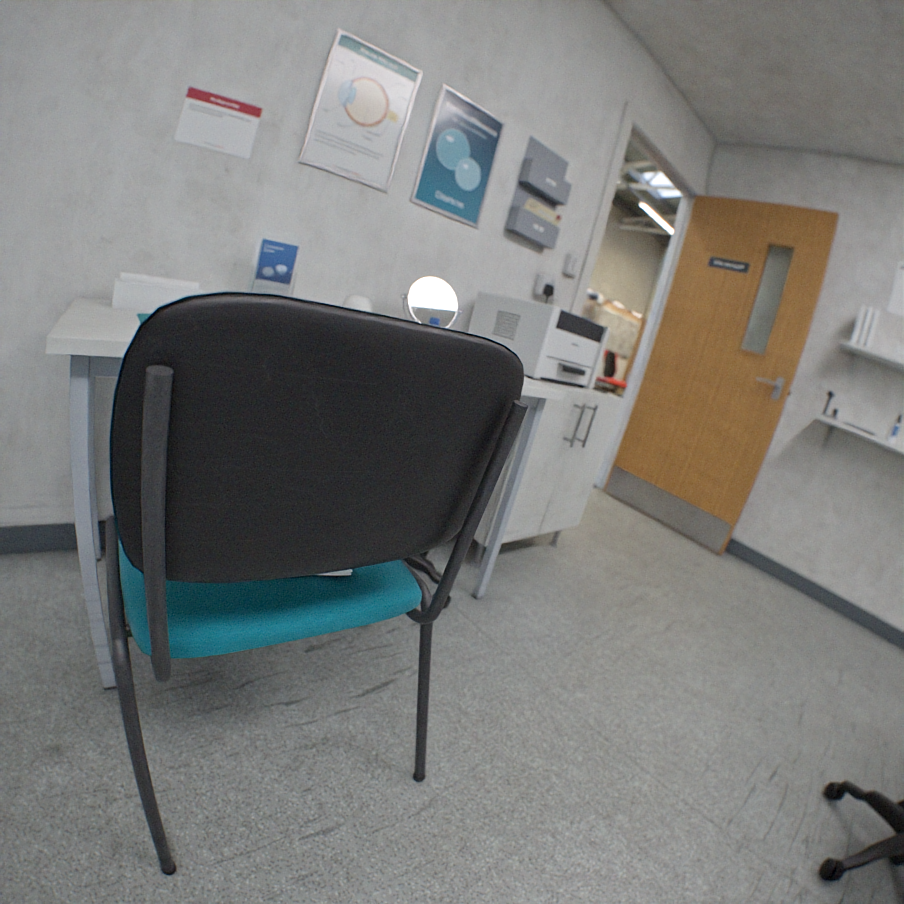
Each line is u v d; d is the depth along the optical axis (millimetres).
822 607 2066
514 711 1062
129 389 300
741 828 784
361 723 916
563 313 1463
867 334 1857
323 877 574
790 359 2121
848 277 1956
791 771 963
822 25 1056
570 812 803
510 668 1215
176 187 950
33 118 645
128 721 448
